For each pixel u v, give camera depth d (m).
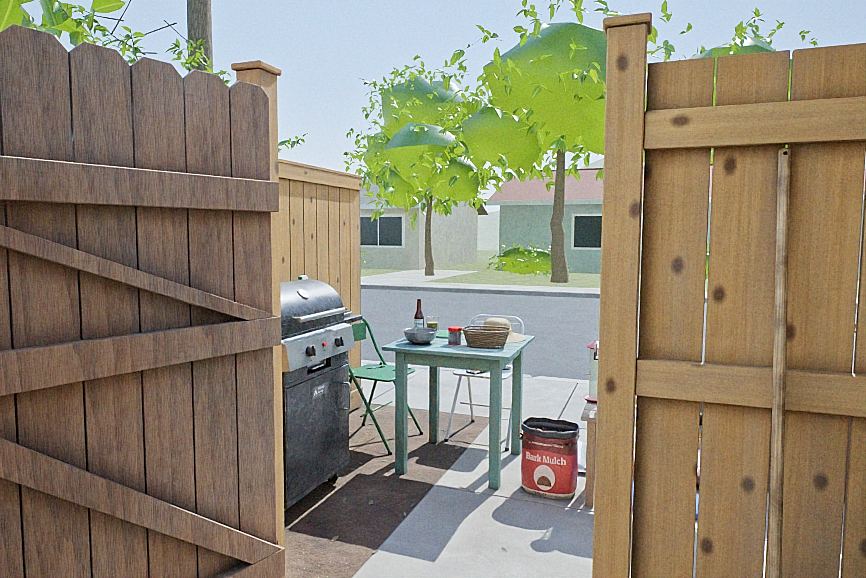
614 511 1.463
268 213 1.759
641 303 1.448
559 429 3.136
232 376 1.687
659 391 1.412
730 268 1.372
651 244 1.430
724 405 1.398
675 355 1.429
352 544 2.527
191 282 1.570
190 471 1.596
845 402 1.277
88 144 1.346
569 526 2.694
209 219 1.603
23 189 1.215
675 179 1.400
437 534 2.615
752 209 1.347
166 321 1.519
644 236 1.435
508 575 2.302
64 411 1.335
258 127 1.715
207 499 1.642
